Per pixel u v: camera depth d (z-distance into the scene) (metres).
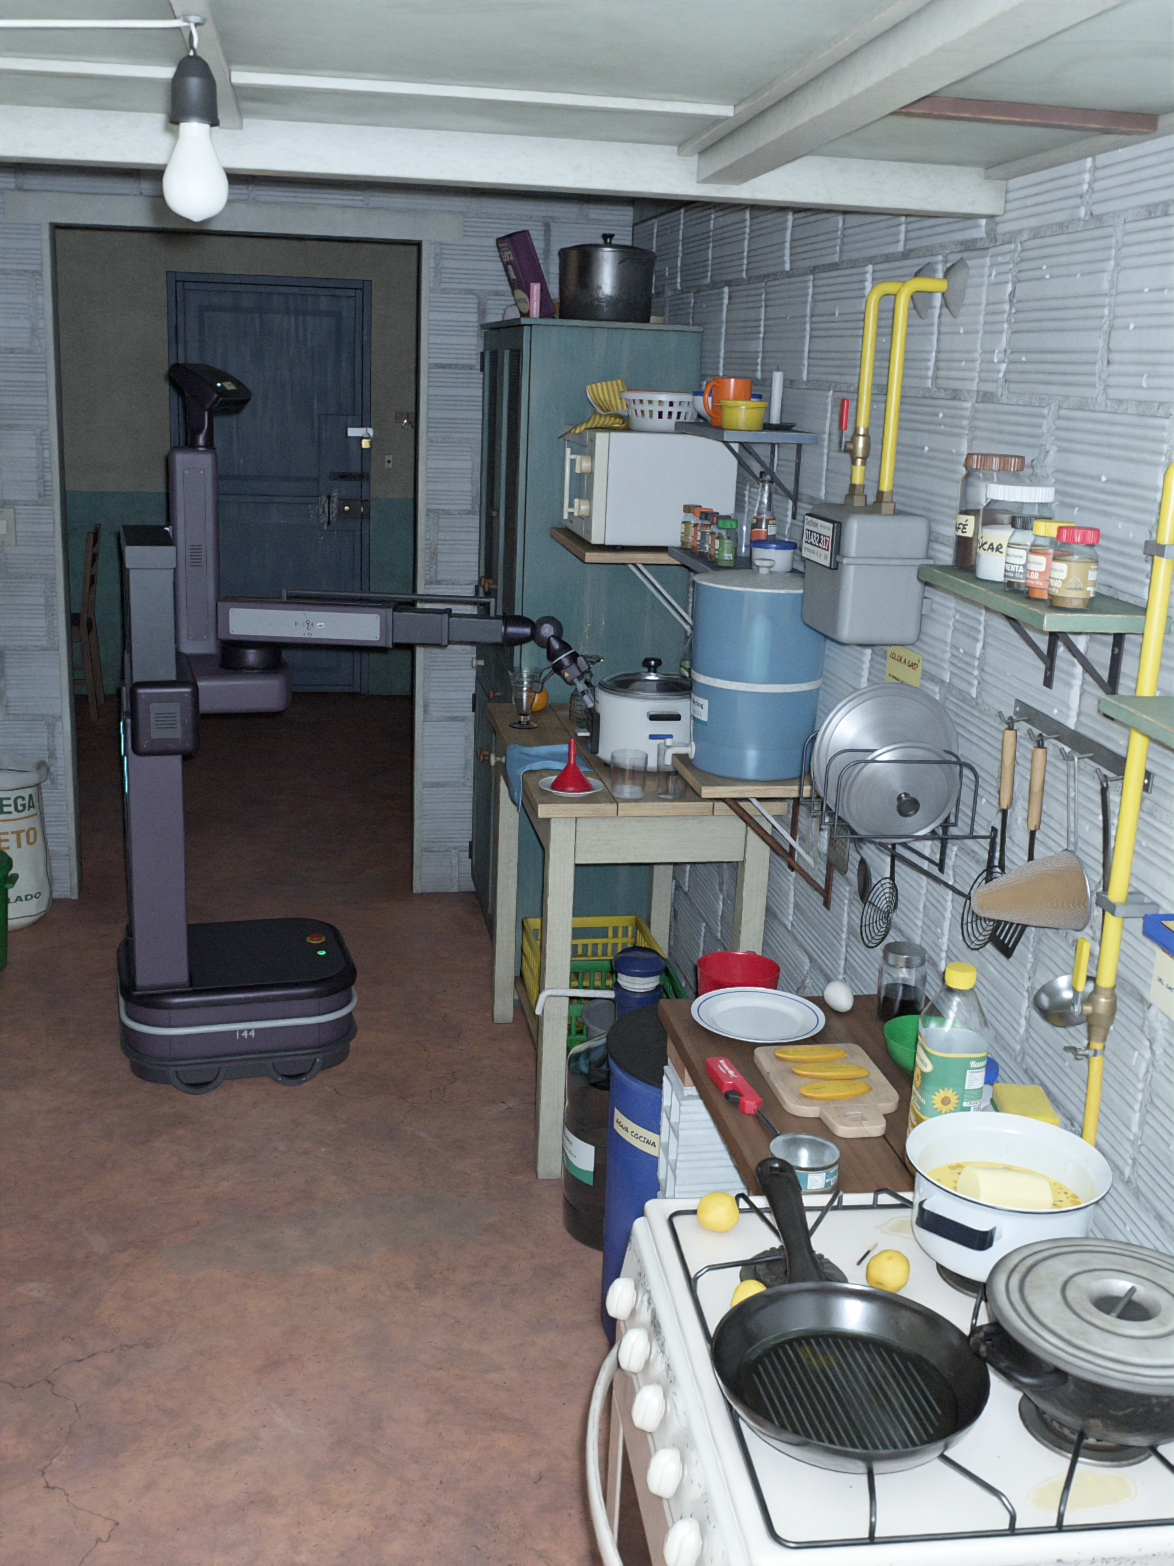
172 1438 2.502
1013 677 2.143
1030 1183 1.480
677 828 3.193
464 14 1.317
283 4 1.303
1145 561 1.767
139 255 7.326
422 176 2.030
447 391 4.709
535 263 4.054
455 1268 3.014
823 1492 1.200
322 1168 3.363
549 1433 2.555
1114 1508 1.192
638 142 2.046
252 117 1.956
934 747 2.154
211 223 4.464
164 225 4.444
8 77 1.708
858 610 2.412
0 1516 2.314
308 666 7.989
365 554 7.879
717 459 3.437
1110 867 1.810
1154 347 1.747
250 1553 2.267
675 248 4.131
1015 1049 2.124
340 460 7.732
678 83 1.604
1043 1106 1.900
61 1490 2.375
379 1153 3.437
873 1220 1.594
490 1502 2.392
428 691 4.952
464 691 4.969
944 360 2.398
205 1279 2.939
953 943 2.360
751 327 3.438
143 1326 2.788
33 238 4.403
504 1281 2.978
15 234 4.390
